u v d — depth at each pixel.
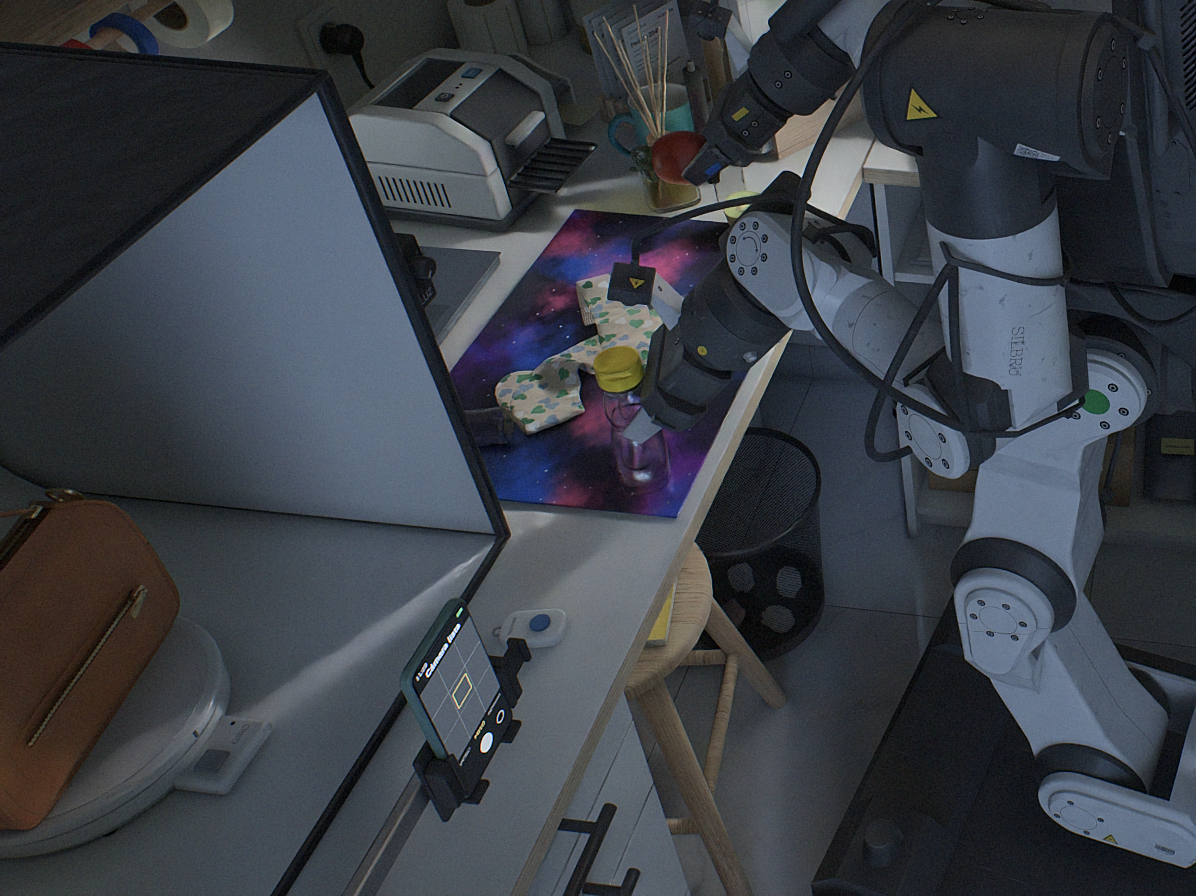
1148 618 2.111
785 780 1.883
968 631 1.393
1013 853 1.625
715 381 1.170
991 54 0.768
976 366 0.893
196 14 1.327
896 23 0.781
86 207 0.800
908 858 1.575
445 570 1.196
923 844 1.594
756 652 2.018
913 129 0.802
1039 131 0.769
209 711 1.041
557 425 1.352
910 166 1.754
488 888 0.976
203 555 1.209
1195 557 2.211
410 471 1.182
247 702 1.088
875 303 1.053
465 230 1.625
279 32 1.642
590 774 1.157
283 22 1.648
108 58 0.943
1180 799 1.505
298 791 1.026
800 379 2.555
